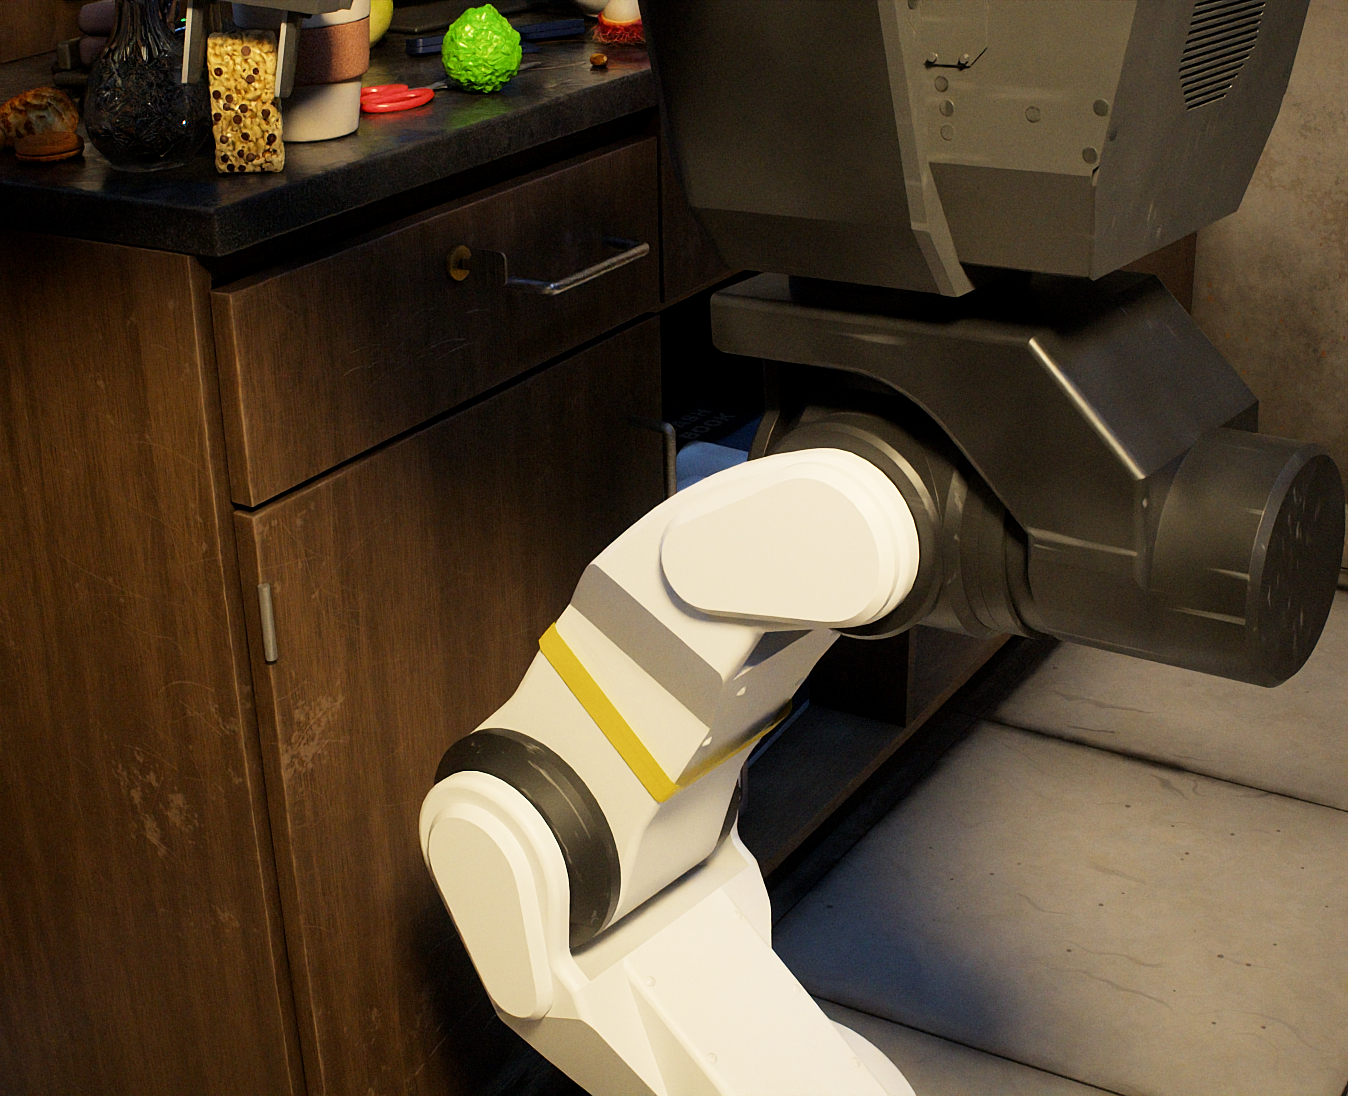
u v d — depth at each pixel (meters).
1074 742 2.405
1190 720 2.444
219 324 1.166
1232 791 2.287
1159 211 0.850
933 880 2.139
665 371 2.238
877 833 2.227
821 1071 1.228
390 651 1.359
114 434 1.235
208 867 1.347
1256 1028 1.883
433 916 1.470
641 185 1.506
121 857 1.400
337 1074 1.405
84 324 1.213
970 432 0.901
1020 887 2.121
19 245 1.219
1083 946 2.019
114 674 1.324
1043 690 2.524
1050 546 0.894
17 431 1.287
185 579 1.248
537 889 1.163
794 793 2.120
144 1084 1.500
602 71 1.470
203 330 1.168
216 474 1.204
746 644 1.012
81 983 1.493
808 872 2.159
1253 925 2.041
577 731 1.156
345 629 1.312
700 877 1.302
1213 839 2.195
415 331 1.309
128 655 1.308
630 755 1.132
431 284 1.313
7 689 1.400
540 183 1.394
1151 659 0.917
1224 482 0.864
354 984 1.401
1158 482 0.865
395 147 1.250
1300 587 0.890
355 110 1.283
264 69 1.168
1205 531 0.860
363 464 1.292
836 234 0.872
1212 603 0.861
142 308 1.179
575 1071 1.244
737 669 1.032
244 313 1.166
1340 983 1.942
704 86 0.868
